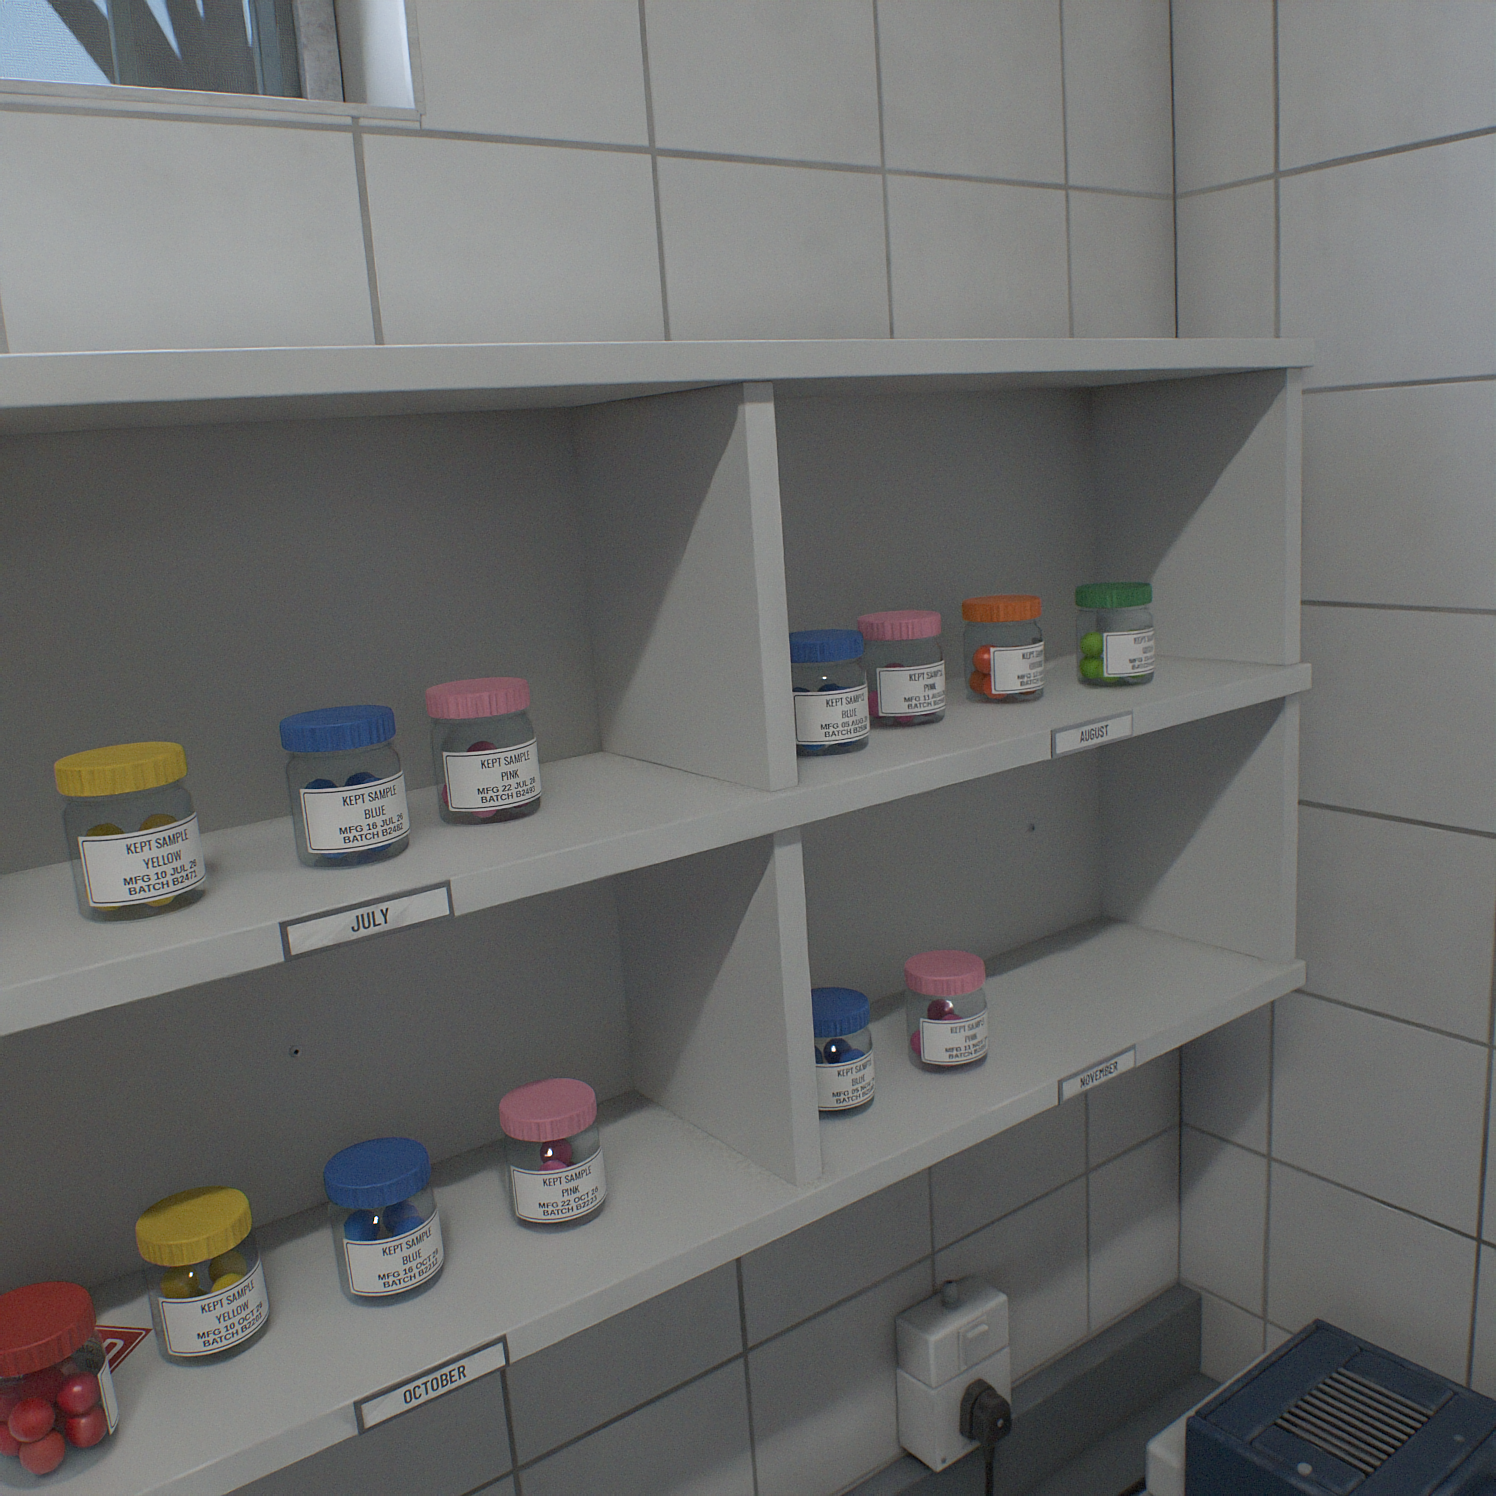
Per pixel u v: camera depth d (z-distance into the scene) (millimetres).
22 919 622
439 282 812
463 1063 876
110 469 710
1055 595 1148
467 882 649
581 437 858
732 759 786
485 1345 684
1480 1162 1119
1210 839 1126
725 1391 1056
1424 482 1060
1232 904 1120
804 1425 1112
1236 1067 1303
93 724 720
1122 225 1157
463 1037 873
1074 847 1203
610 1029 939
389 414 786
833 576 1005
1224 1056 1312
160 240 719
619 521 840
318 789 656
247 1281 682
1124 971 1102
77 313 700
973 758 839
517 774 730
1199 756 1121
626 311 888
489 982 879
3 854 702
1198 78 1151
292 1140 814
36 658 700
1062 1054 962
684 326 916
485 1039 883
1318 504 1136
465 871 651
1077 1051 965
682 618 802
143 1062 757
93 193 697
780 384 772
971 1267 1209
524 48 824
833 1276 1109
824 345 733
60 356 519
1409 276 1040
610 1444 996
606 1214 796
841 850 1043
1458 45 978
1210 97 1146
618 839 695
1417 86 1008
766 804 749
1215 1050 1320
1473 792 1072
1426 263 1027
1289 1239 1287
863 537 1017
